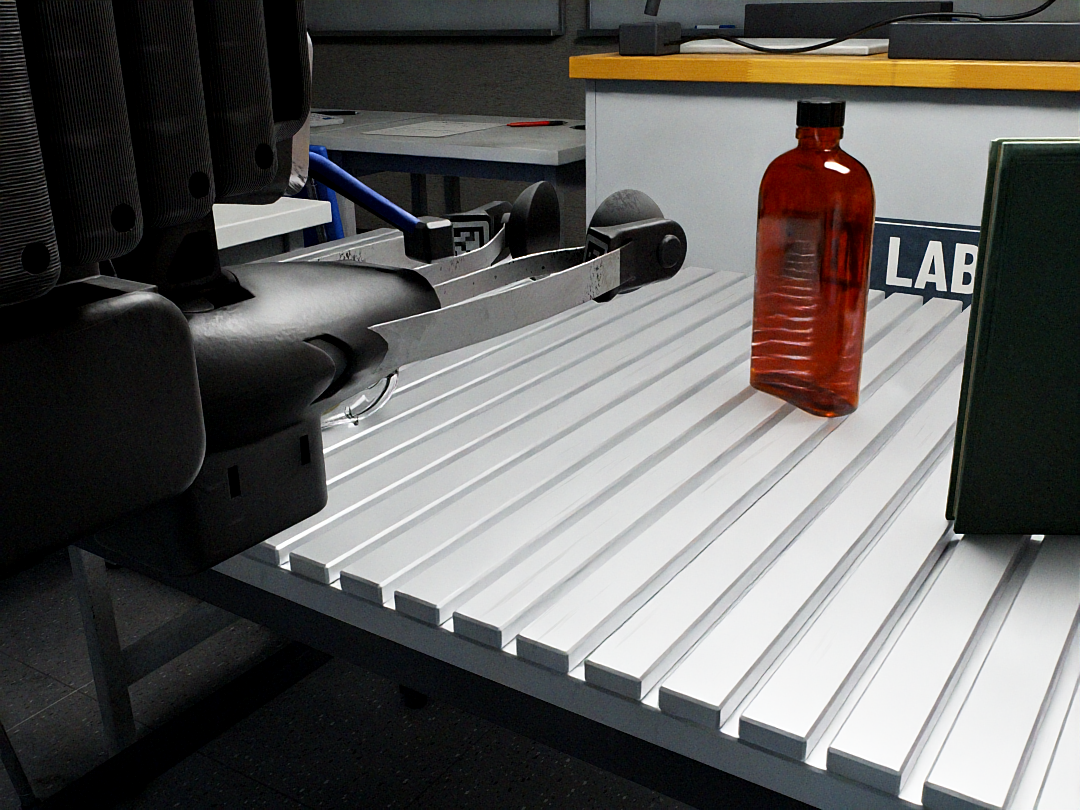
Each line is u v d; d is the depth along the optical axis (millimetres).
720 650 484
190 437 187
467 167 2213
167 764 1224
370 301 289
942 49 1475
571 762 1505
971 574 543
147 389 178
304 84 158
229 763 1514
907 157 1516
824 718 441
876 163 1541
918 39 1488
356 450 710
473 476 667
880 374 836
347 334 277
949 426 730
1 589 1983
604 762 505
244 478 270
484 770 1492
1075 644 503
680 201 1726
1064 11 2960
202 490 260
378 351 285
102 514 175
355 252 374
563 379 836
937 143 1488
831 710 448
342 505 632
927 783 400
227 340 253
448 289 340
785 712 441
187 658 1762
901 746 419
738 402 799
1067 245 526
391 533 604
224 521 267
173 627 1491
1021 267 532
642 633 498
